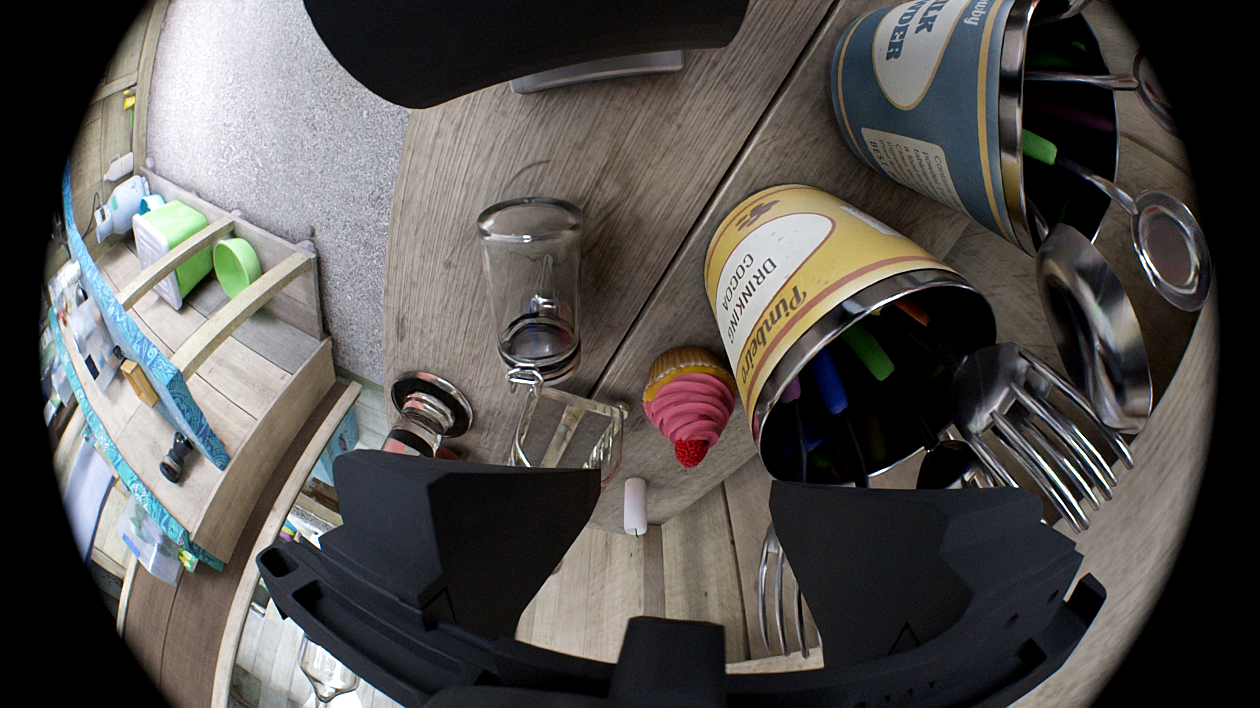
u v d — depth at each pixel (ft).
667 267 0.722
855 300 0.272
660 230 0.631
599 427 0.971
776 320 0.348
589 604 2.069
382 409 5.204
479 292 0.712
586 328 0.767
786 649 0.276
